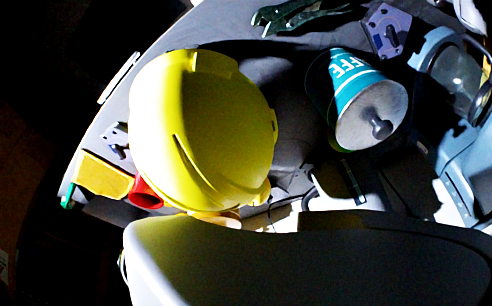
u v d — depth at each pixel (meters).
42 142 1.074
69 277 1.034
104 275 1.242
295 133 0.359
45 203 1.177
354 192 0.310
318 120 0.337
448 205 0.303
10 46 0.409
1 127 0.641
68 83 0.912
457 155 0.200
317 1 0.168
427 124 0.264
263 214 0.653
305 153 0.412
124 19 0.722
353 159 0.344
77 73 0.882
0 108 0.634
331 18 0.192
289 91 0.284
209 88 0.167
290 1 0.169
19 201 0.725
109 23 0.712
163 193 0.192
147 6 0.702
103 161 0.359
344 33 0.208
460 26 0.136
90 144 0.319
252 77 0.260
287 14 0.185
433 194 0.347
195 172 0.167
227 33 0.206
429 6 0.139
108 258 1.372
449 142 0.218
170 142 0.154
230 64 0.193
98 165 0.367
